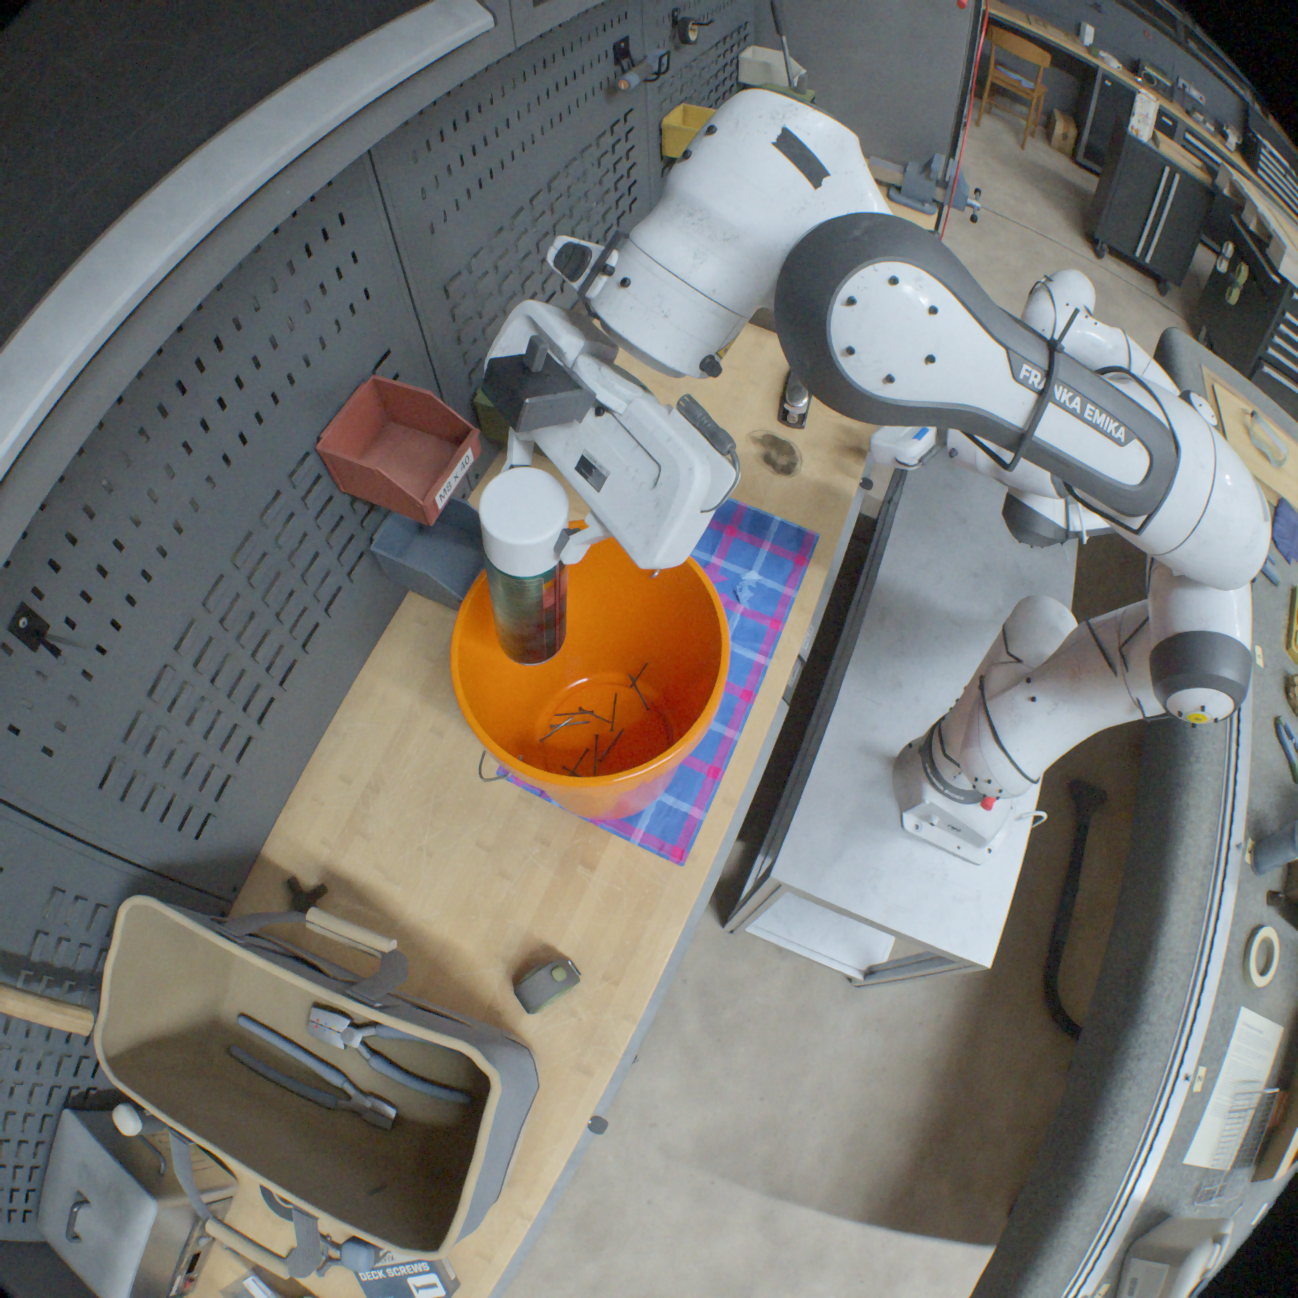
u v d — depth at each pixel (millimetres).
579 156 961
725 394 1170
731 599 1011
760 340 1221
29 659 469
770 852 1652
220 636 707
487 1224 698
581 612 862
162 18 190
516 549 484
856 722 1127
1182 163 1964
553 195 952
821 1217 1393
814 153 322
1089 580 2045
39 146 177
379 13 315
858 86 1343
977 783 742
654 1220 1430
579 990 819
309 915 711
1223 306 2161
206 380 558
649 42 960
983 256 2755
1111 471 317
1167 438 304
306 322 645
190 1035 737
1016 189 3064
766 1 1233
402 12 329
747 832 1823
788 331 317
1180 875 929
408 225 713
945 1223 1332
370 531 904
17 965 503
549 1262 1391
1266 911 853
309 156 341
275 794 900
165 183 256
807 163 326
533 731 943
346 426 762
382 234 683
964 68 1379
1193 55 1830
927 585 1218
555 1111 759
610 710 952
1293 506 1196
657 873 871
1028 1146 1386
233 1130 596
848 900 1016
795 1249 1361
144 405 503
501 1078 570
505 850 893
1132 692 573
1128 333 2555
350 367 739
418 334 825
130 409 490
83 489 474
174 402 534
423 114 636
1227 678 395
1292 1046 706
